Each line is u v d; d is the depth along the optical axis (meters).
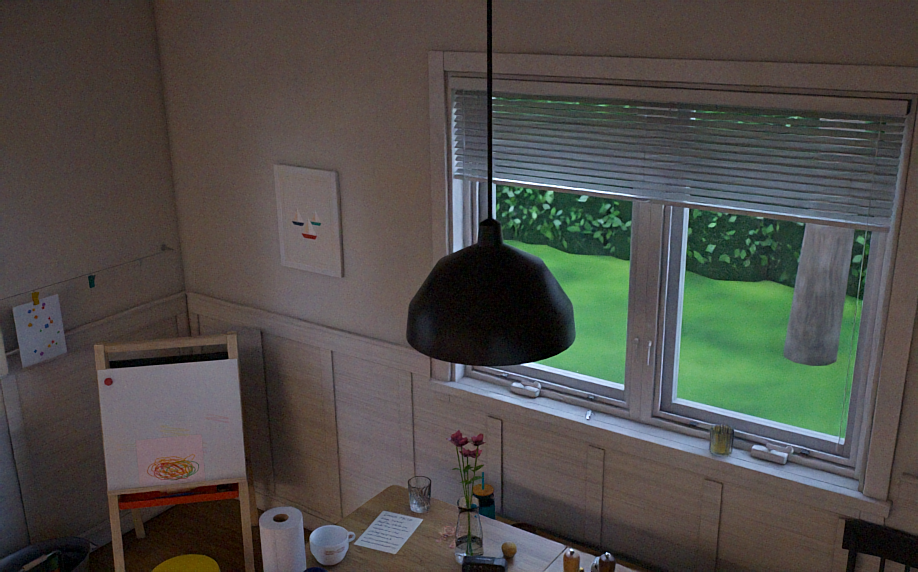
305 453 4.249
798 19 2.536
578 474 3.384
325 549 2.800
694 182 2.847
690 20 2.706
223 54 3.858
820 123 2.584
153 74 4.083
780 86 2.597
